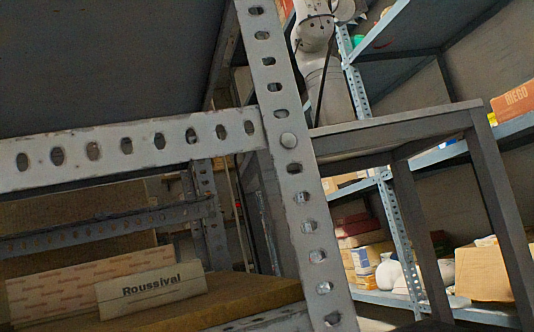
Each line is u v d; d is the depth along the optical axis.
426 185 2.136
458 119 0.766
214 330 0.315
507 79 1.549
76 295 0.558
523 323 0.733
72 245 0.789
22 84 0.595
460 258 1.325
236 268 5.001
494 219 0.762
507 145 1.579
